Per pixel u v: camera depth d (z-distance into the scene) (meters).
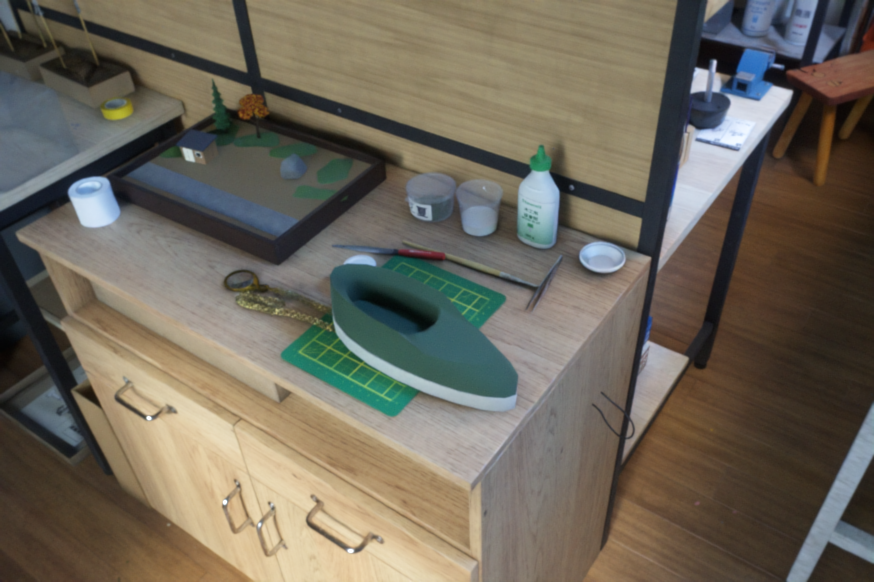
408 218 1.151
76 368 2.000
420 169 1.245
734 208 1.616
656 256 1.082
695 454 1.739
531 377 0.910
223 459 1.203
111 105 1.489
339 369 0.926
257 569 1.437
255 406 1.112
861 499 1.641
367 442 1.058
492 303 1.003
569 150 1.054
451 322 0.892
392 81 1.171
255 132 1.305
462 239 1.109
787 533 1.589
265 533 1.290
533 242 1.083
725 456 1.732
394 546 1.011
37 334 1.461
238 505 1.288
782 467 1.706
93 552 1.614
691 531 1.599
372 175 1.194
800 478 1.684
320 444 1.058
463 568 0.929
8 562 1.604
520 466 0.922
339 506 1.042
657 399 1.598
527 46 0.999
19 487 1.739
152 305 1.027
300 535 1.196
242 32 1.300
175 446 1.303
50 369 1.526
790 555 1.553
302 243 1.106
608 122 0.994
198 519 1.475
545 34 0.974
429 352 0.860
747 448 1.746
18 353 2.052
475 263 1.054
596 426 1.159
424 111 1.168
